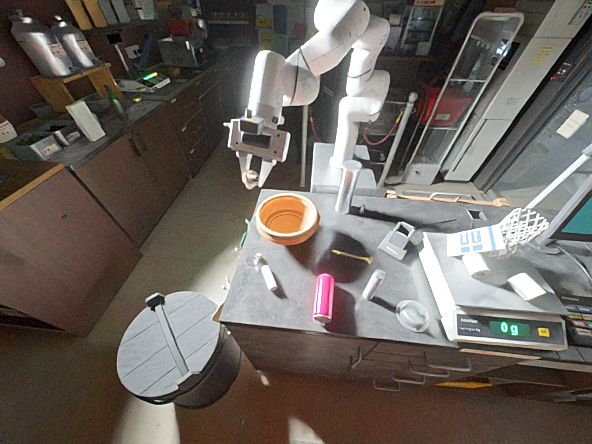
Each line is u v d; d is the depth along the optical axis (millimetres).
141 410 1176
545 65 1712
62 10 1641
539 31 1578
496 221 913
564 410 1189
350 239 842
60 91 1508
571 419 1164
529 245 828
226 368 1090
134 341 926
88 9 1719
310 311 653
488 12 1502
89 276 1404
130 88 1953
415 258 784
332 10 561
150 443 1092
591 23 1555
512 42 1772
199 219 2148
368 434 1119
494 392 1162
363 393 1233
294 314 647
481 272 607
